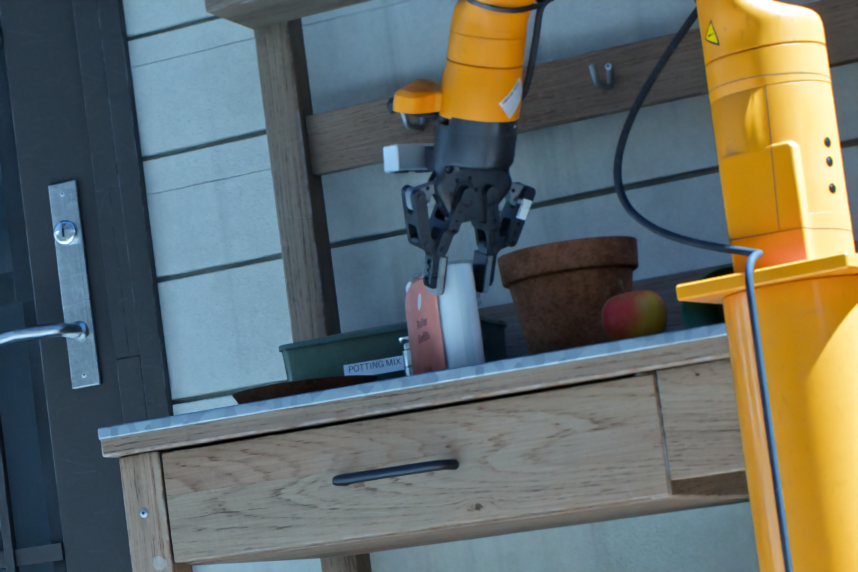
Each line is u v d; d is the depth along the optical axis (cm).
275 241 307.8
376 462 243.7
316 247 297.3
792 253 195.5
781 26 196.8
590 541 289.2
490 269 243.9
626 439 232.2
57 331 316.6
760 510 197.5
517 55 234.8
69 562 322.6
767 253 196.7
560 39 291.0
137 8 316.8
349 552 282.7
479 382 237.1
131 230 315.6
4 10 327.3
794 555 194.7
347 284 303.4
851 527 193.1
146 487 255.2
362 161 296.0
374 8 302.0
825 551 193.4
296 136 298.4
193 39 313.1
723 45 198.8
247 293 309.6
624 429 232.3
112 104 316.9
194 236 313.0
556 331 254.6
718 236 282.4
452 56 235.9
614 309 239.8
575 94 284.0
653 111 285.9
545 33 291.9
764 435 196.3
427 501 241.3
